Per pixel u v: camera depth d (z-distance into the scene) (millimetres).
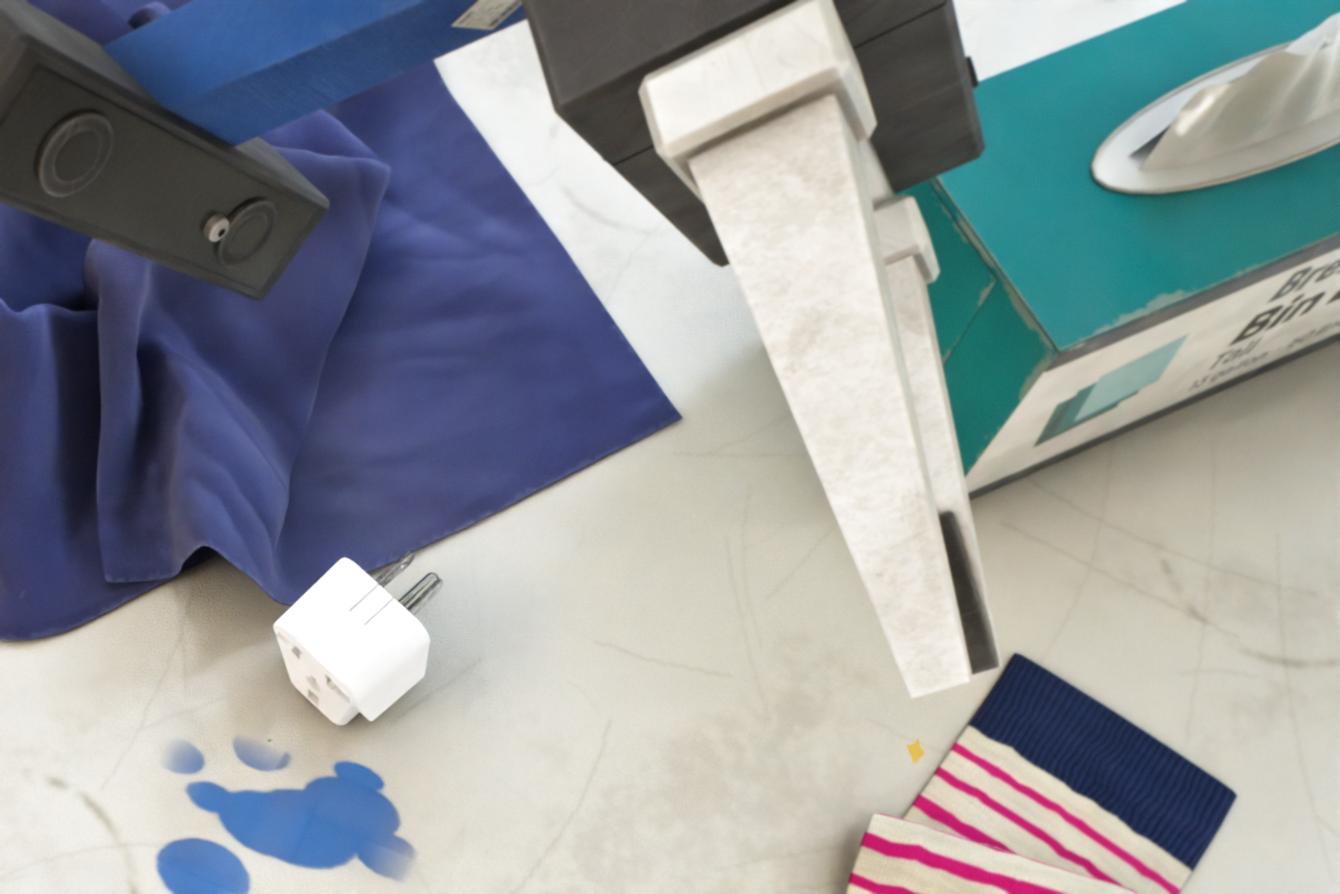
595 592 477
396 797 455
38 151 294
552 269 513
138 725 462
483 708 465
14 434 458
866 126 230
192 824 452
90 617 471
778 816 455
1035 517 488
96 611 472
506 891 446
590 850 451
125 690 465
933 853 438
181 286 477
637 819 454
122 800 454
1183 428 499
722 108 214
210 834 451
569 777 458
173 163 325
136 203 326
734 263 223
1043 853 449
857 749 462
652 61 230
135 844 450
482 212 521
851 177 215
